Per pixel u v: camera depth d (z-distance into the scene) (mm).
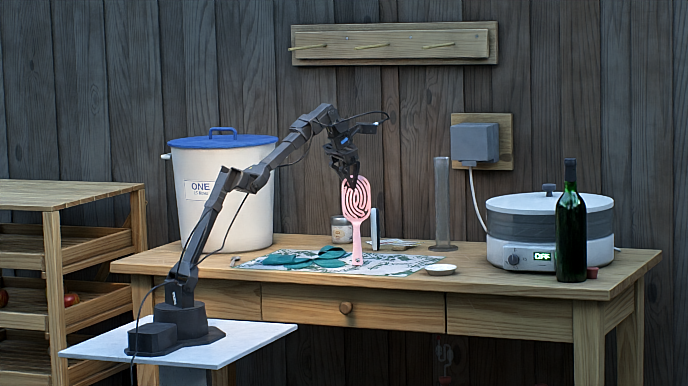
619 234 4302
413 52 4431
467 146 4312
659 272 4265
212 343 3717
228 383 4682
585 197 4002
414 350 4606
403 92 4509
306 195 4676
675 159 4210
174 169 4366
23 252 4666
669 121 4197
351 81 4572
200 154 4268
